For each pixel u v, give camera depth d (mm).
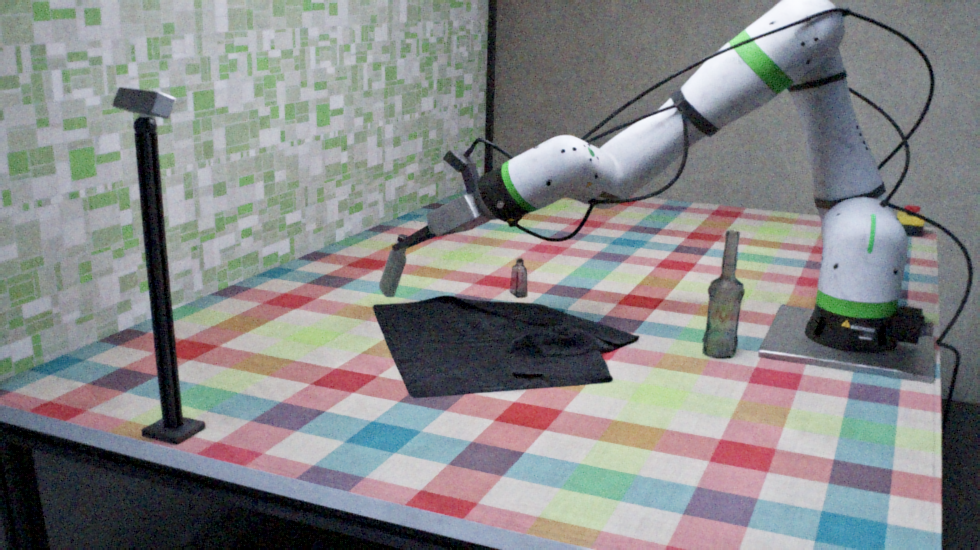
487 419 1376
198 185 1817
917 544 1069
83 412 1364
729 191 3414
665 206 2764
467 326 1745
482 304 1834
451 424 1358
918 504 1156
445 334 1703
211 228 1873
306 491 1196
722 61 1558
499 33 3560
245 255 1987
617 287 1999
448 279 2030
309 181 2157
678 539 1079
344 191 2300
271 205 2041
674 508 1145
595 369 1540
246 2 1851
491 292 1949
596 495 1173
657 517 1124
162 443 1279
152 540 2262
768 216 2672
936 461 1267
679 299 1930
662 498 1168
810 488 1195
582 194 1626
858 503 1159
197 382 1480
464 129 2854
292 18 1996
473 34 2803
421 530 1157
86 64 1516
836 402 1452
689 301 1918
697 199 3468
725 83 1554
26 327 1494
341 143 2252
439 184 2762
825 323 1663
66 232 1539
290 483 1202
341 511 1197
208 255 1878
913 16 3004
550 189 1592
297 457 1252
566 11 3437
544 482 1202
